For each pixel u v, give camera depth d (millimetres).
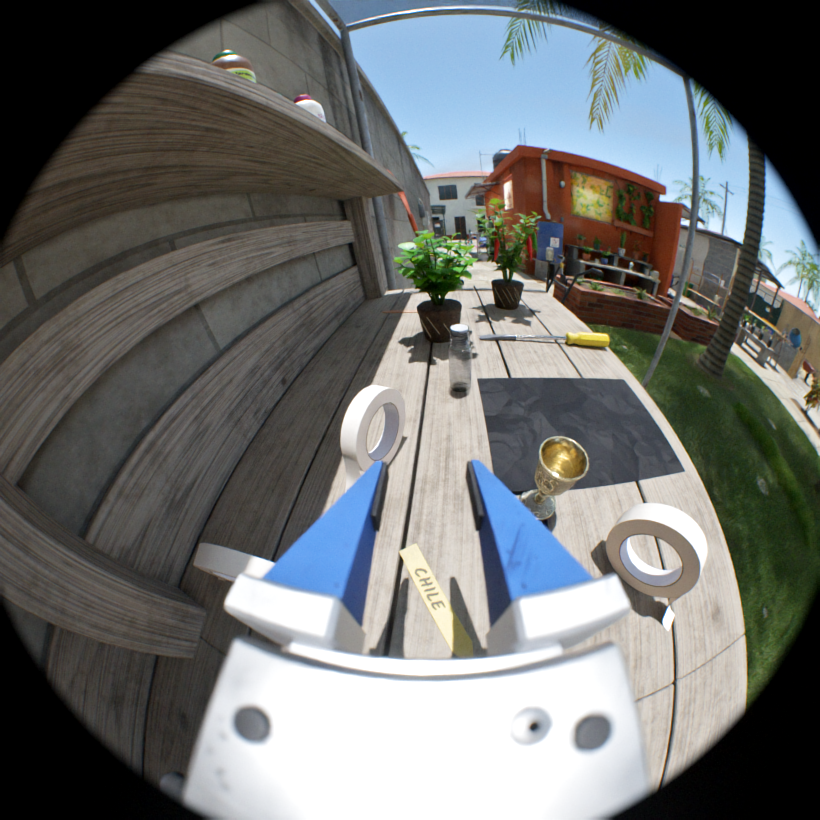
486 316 601
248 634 147
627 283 3937
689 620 73
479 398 345
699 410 1114
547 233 3414
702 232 2432
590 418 282
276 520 242
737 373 1310
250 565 130
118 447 140
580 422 281
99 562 68
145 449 167
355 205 586
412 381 397
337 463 294
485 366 403
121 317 116
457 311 435
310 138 143
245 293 326
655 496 180
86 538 75
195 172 103
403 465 279
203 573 189
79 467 89
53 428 60
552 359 397
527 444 272
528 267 4497
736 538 423
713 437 924
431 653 136
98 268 79
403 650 140
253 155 133
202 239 209
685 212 1696
